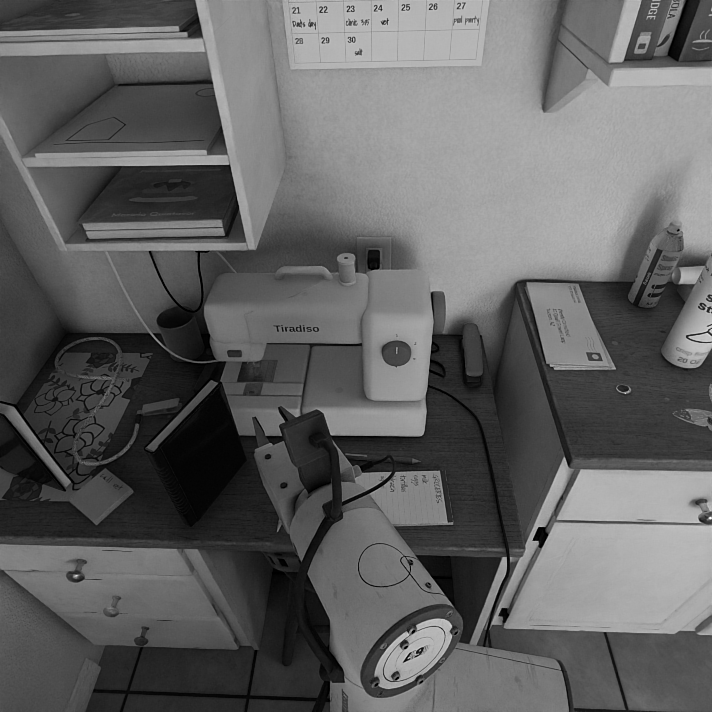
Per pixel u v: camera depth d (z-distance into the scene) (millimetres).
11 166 926
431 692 379
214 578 1002
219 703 1288
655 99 806
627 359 880
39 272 1092
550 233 979
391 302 797
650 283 940
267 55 746
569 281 1054
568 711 367
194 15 560
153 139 625
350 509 399
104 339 1179
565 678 385
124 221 674
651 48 582
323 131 861
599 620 1233
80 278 1099
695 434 760
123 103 732
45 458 836
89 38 524
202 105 715
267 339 832
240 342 843
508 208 946
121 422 1003
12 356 1038
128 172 788
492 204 941
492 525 823
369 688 327
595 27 617
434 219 967
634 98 806
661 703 1262
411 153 881
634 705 1260
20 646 1067
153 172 785
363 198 943
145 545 830
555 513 899
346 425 926
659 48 595
